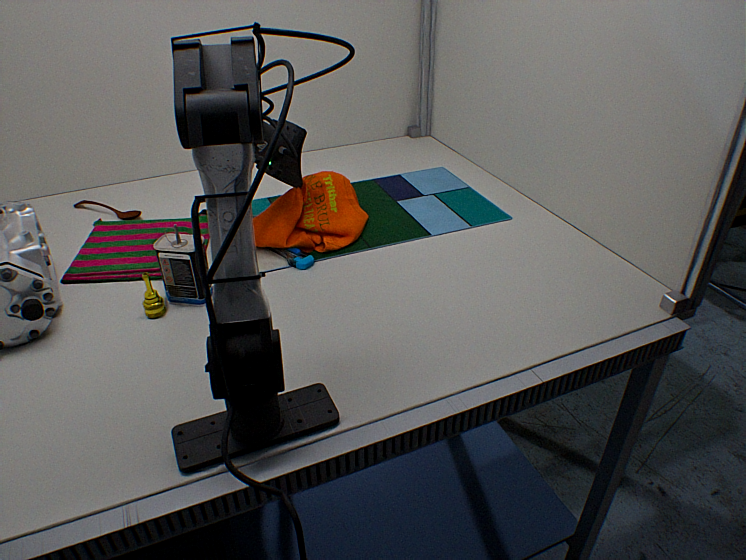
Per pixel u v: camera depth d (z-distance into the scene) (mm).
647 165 924
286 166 996
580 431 1850
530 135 1186
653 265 961
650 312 885
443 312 891
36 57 1136
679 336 857
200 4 1212
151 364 794
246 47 621
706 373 2071
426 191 1270
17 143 1202
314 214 1077
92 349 822
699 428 1848
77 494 613
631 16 881
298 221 1078
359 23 1375
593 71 984
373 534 1304
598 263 1010
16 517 587
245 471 644
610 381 2046
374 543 1285
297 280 973
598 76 976
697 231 831
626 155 961
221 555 1139
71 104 1208
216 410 720
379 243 1074
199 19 1227
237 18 1258
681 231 892
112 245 1051
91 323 875
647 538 1521
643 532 1537
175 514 604
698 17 777
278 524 1328
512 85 1202
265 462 654
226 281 612
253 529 1317
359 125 1517
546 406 1948
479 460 1480
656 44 852
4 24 1083
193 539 1078
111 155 1297
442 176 1341
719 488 1649
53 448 667
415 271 993
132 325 870
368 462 696
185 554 1092
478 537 1294
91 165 1290
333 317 883
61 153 1250
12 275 775
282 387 640
